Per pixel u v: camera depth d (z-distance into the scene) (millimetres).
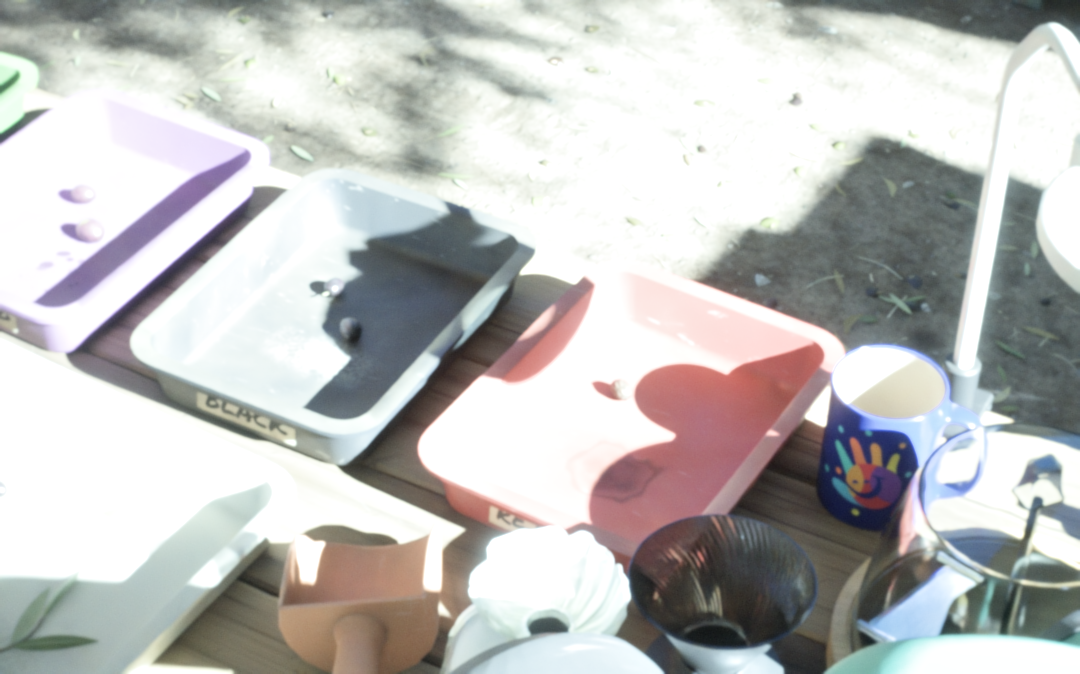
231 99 3469
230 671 1299
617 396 1508
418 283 1622
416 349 1557
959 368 1480
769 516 1427
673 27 3691
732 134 3413
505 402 1471
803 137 3412
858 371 1424
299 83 3512
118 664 1240
